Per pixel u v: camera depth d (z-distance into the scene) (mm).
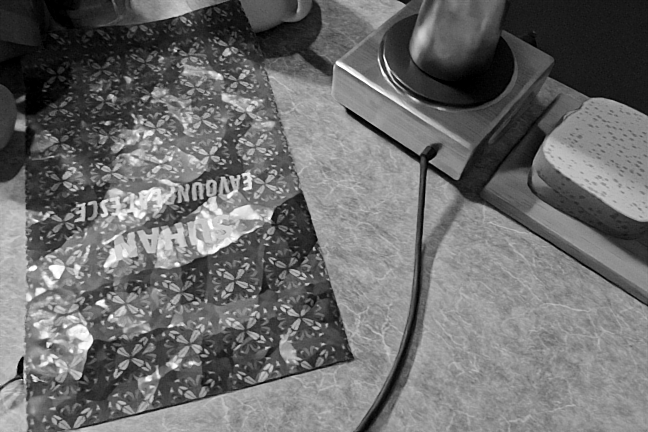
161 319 417
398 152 511
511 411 397
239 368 401
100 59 545
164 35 557
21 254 440
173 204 469
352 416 389
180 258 444
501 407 398
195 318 419
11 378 391
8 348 401
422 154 475
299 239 457
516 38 519
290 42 578
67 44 535
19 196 467
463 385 404
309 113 530
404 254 457
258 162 496
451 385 404
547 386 407
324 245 458
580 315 437
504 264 457
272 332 416
